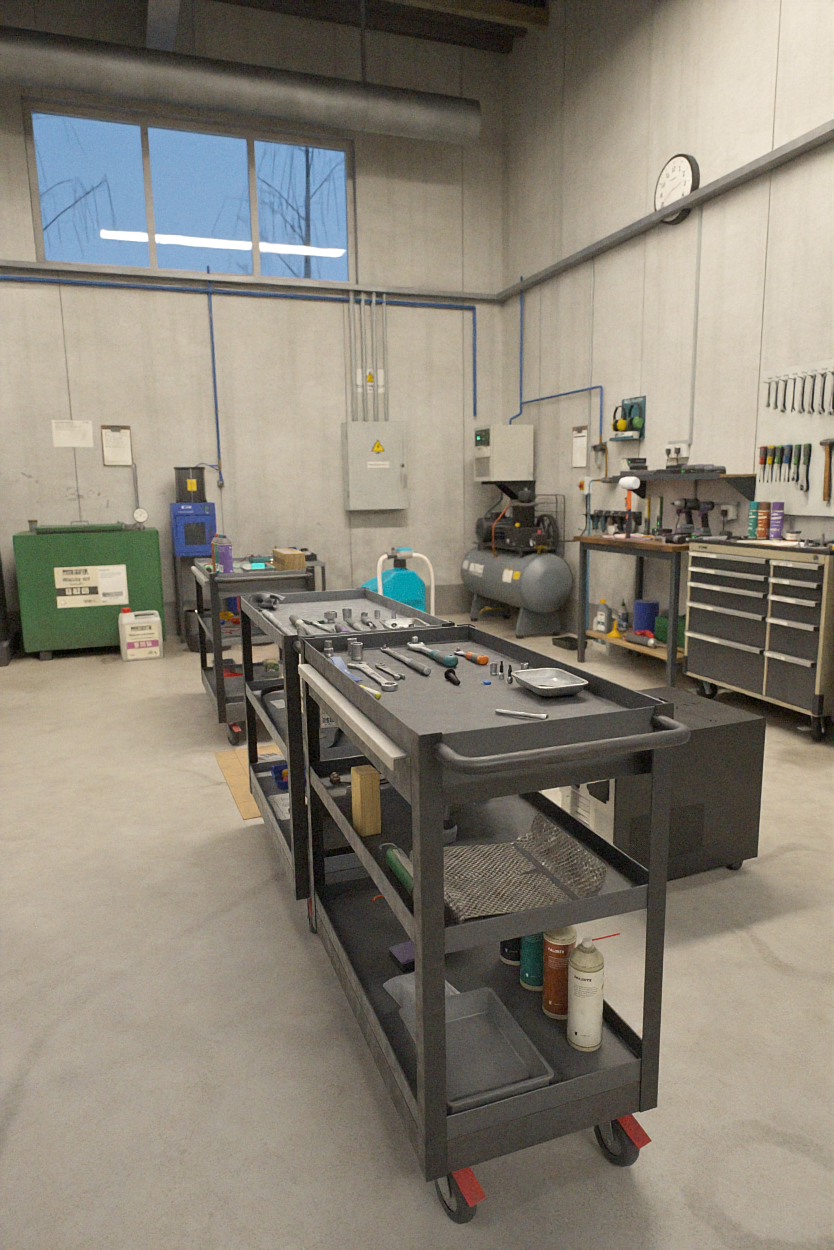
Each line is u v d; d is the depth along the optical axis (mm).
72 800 3341
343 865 2283
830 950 2193
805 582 3784
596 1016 1522
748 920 2349
